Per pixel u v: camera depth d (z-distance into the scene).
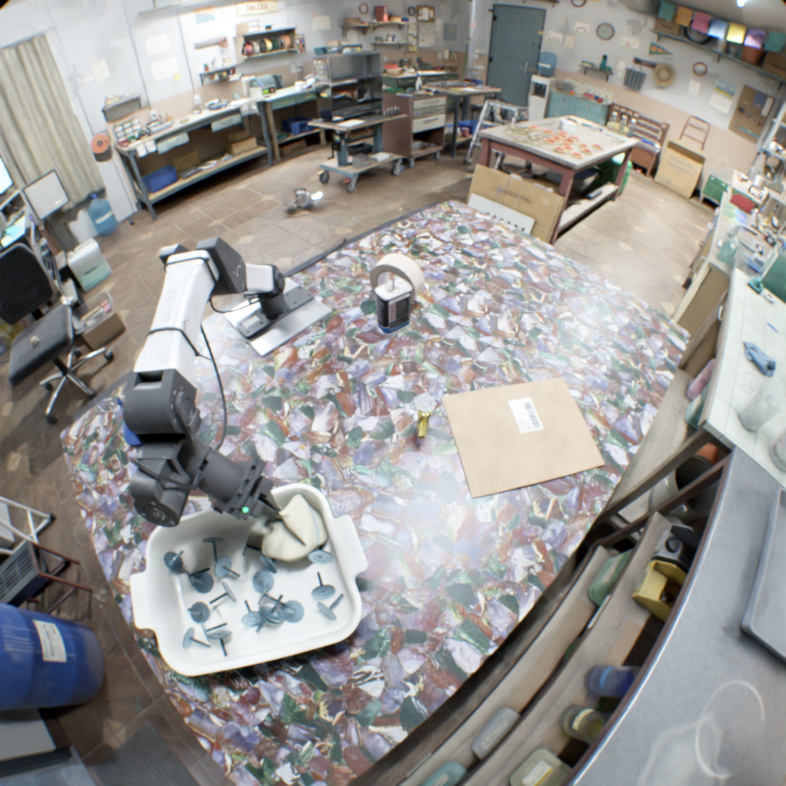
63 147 2.230
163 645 0.408
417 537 0.586
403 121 3.122
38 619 0.846
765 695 0.354
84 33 1.689
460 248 1.057
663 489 1.159
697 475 1.167
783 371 0.831
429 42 4.396
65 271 2.349
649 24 2.759
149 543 0.496
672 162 3.632
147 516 0.354
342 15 3.326
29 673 0.657
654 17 2.640
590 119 4.125
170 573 0.512
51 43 1.536
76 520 1.397
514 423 0.702
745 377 0.812
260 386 0.763
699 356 1.612
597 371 0.786
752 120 2.672
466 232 1.115
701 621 0.468
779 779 0.249
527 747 0.620
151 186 2.974
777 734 0.302
